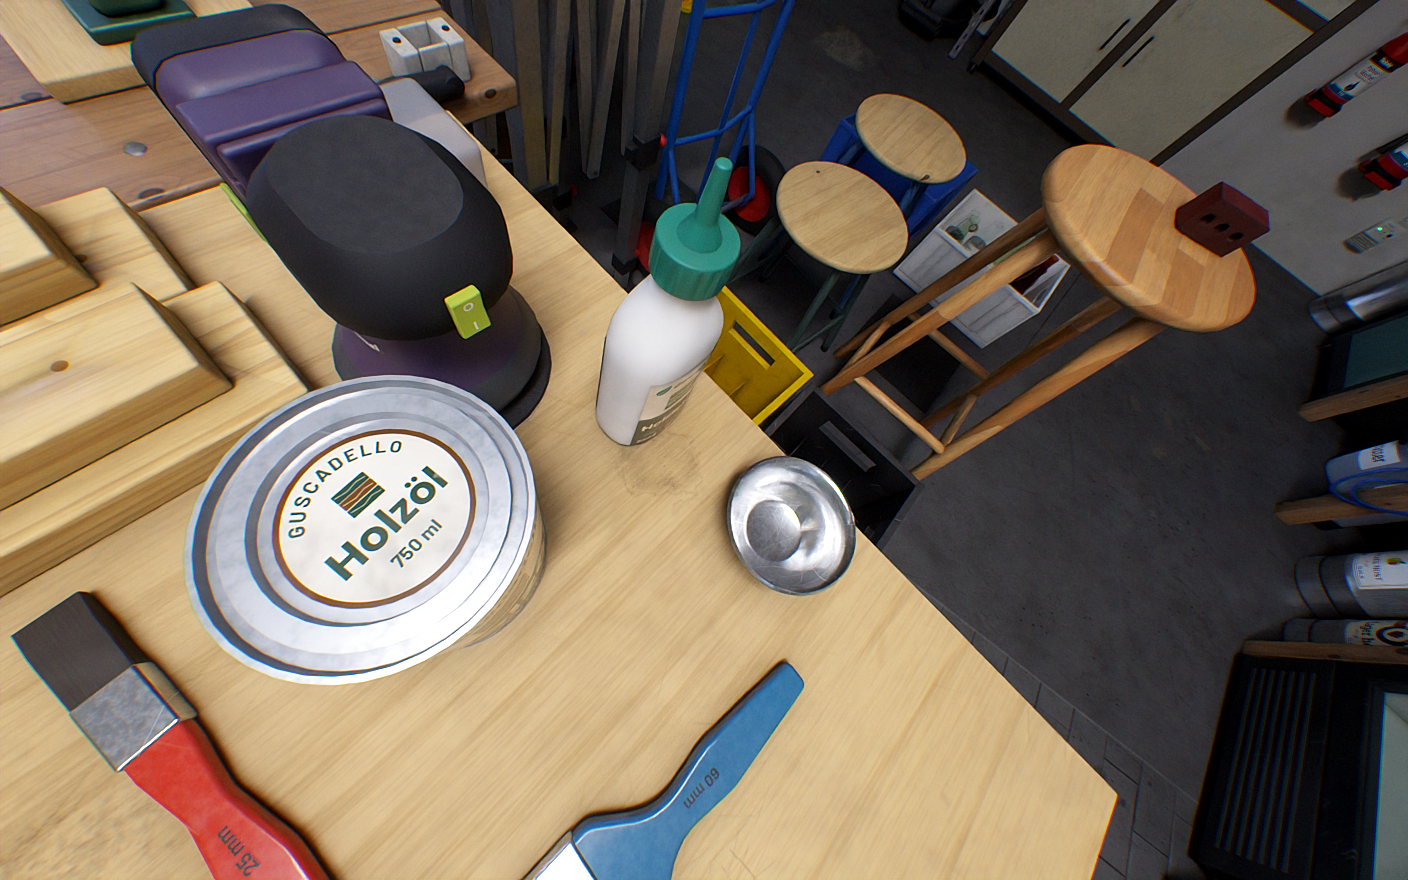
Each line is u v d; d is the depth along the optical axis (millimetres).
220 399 234
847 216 947
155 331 214
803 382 958
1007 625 1186
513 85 455
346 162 172
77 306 211
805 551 293
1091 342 1701
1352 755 981
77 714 190
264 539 142
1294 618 1398
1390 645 1182
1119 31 1890
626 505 286
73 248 247
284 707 214
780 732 256
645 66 780
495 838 213
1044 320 1691
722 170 140
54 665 195
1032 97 2190
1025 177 2044
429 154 182
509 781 222
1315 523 1578
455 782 217
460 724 226
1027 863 257
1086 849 267
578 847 209
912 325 851
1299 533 1553
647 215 1162
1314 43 1603
